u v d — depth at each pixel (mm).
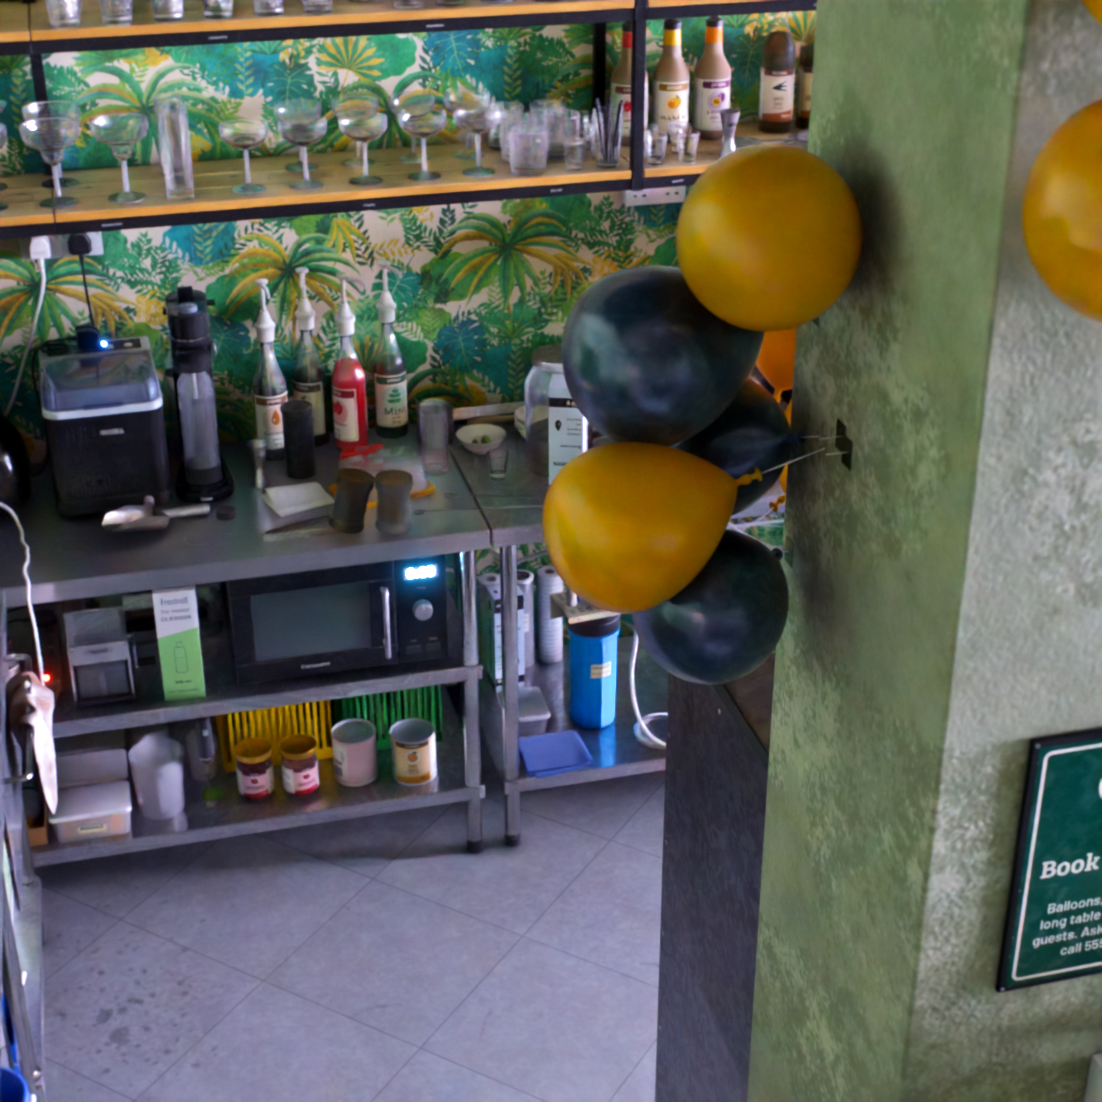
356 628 3887
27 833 3779
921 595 1843
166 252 3988
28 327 3984
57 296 3970
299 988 3786
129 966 3849
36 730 3291
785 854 2347
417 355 4250
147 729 4323
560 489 1907
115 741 4141
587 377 1909
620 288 1901
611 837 4250
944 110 1668
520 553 4562
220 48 3823
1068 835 1934
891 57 1762
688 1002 2963
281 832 4271
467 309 4230
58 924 3973
